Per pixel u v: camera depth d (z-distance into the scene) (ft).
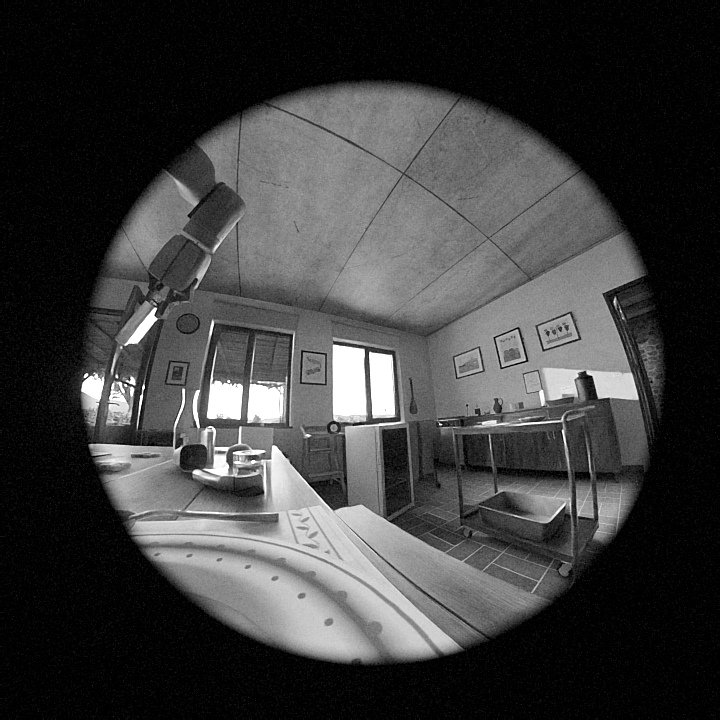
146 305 0.923
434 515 5.217
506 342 9.778
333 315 11.476
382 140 3.633
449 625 0.217
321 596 0.227
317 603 0.214
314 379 9.944
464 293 9.892
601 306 6.095
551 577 2.153
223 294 8.567
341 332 11.392
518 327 9.200
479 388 11.038
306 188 4.664
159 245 5.320
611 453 4.673
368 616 0.191
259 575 0.263
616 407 5.535
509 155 3.718
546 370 7.996
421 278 8.765
